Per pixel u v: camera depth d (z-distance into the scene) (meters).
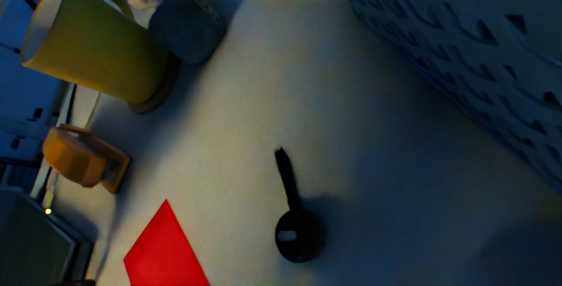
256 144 0.203
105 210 0.295
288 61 0.205
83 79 0.243
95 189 0.318
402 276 0.132
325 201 0.163
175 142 0.257
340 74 0.178
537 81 0.059
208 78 0.254
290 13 0.217
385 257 0.138
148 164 0.272
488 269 0.116
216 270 0.194
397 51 0.154
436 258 0.127
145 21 0.356
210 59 0.259
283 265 0.167
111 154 0.302
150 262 0.233
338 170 0.163
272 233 0.177
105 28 0.232
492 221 0.119
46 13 0.256
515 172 0.119
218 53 0.255
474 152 0.129
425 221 0.133
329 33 0.191
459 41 0.077
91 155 0.261
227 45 0.250
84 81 0.246
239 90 0.227
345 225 0.153
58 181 0.381
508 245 0.114
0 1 0.312
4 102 2.645
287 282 0.163
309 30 0.202
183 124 0.257
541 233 0.110
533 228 0.112
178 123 0.262
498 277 0.114
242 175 0.203
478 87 0.093
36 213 0.342
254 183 0.195
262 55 0.222
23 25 2.712
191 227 0.218
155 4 0.339
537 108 0.069
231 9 0.260
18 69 2.707
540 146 0.090
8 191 3.233
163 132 0.272
